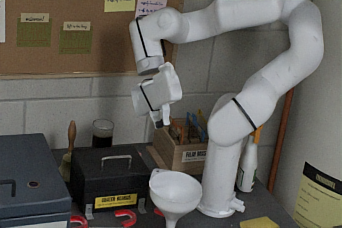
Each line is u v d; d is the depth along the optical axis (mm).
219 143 1736
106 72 2031
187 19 1798
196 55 2150
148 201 1899
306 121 2057
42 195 1582
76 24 1932
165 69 1689
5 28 1859
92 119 2094
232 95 1811
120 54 2030
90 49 1982
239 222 1874
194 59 2153
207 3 2089
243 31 2183
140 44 1731
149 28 1719
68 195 1598
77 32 1944
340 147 1972
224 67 2211
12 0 1835
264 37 2225
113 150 1900
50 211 1579
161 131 2087
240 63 2229
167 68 1681
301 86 2090
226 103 1762
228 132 1714
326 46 1953
